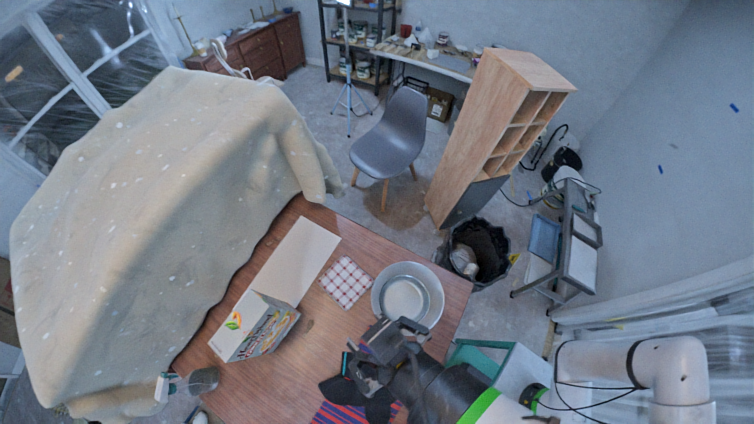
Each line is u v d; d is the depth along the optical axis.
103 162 0.525
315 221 0.960
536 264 1.581
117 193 0.492
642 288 0.734
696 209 0.520
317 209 0.988
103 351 0.346
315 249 0.899
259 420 0.586
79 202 0.444
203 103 0.679
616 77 1.245
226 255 0.724
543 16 1.295
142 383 0.509
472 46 1.894
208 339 0.713
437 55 1.774
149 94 0.794
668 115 0.761
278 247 0.901
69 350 0.258
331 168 0.971
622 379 0.271
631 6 0.772
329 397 0.632
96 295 0.320
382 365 0.280
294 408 0.616
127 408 0.404
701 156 0.514
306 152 0.770
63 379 0.236
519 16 1.416
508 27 1.551
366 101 2.586
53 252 0.396
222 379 0.646
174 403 1.085
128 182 0.511
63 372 0.238
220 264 0.713
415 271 0.780
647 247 0.789
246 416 0.589
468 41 1.873
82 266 0.384
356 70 2.678
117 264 0.358
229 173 0.583
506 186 1.983
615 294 0.907
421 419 0.187
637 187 0.984
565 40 1.332
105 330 0.345
